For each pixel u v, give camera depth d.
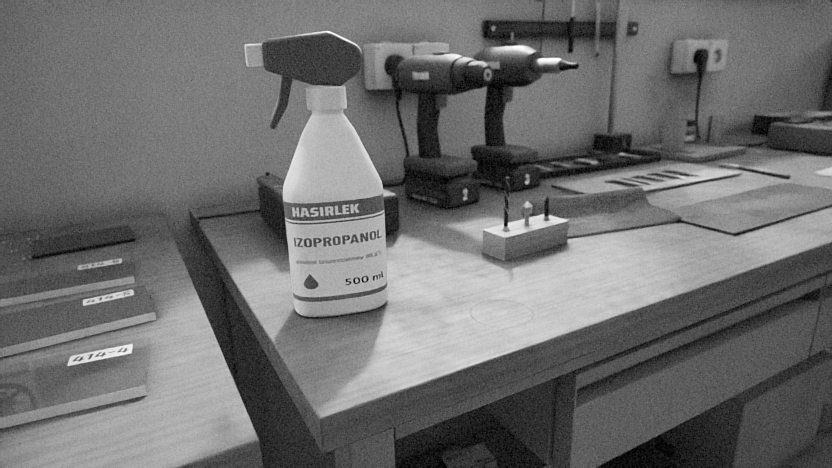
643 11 1.341
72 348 0.459
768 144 1.303
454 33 1.099
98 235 0.757
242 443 0.338
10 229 0.814
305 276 0.487
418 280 0.581
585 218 0.771
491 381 0.430
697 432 1.157
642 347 0.577
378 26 1.016
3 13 0.747
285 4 0.925
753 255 0.625
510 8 1.149
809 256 0.644
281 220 0.706
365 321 0.492
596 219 0.768
